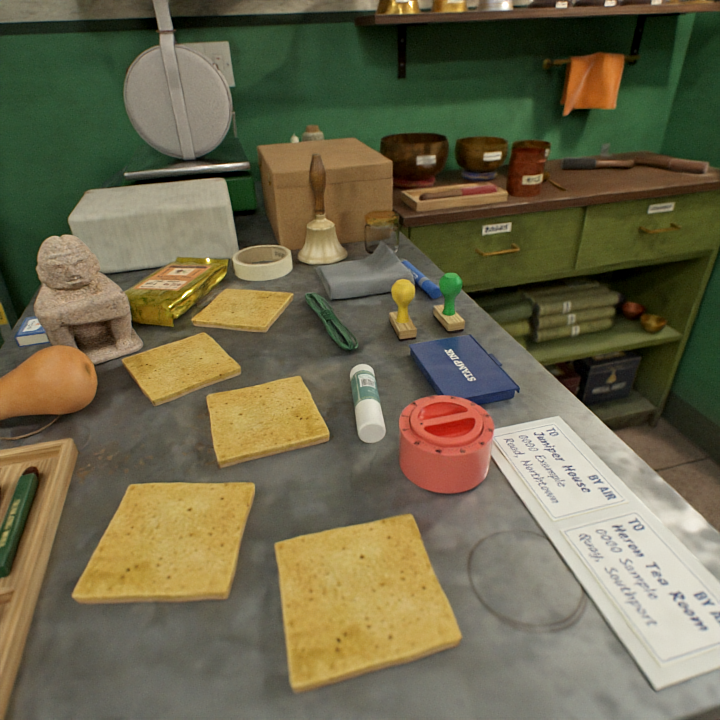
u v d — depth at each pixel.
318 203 0.808
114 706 0.289
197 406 0.522
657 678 0.290
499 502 0.403
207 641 0.319
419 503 0.405
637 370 1.721
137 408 0.523
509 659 0.303
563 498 0.401
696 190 1.247
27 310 0.725
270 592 0.345
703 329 1.532
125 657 0.312
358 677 0.298
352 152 0.928
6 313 1.181
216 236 0.833
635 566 0.349
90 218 0.774
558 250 1.248
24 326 0.650
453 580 0.348
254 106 1.235
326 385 0.545
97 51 1.106
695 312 1.480
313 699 0.289
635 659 0.300
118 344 0.608
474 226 1.158
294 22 1.169
